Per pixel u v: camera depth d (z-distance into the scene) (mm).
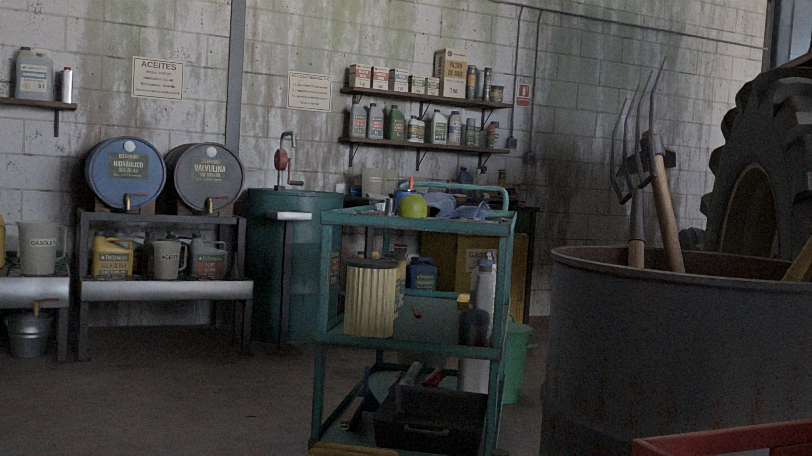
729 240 3188
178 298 4002
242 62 4851
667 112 6353
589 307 1374
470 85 5333
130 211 4527
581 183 6049
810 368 1249
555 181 5944
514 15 5665
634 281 1300
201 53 4756
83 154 4524
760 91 2712
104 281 3843
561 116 5915
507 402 3558
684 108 6426
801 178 2217
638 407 1298
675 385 1265
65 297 3770
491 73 5393
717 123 6596
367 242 4656
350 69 5049
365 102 5236
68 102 4303
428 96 5163
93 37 4492
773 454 1011
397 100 5332
